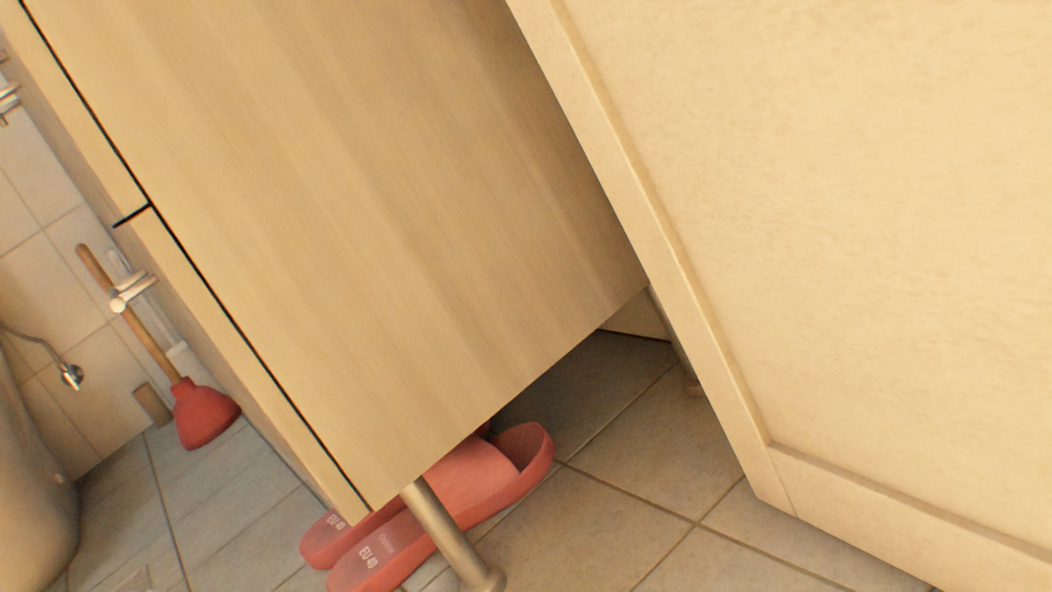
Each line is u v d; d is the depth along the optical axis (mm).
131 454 1644
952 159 271
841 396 426
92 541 1295
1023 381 303
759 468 554
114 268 1550
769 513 596
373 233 563
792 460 506
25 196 1595
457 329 603
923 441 386
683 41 358
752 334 468
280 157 526
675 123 404
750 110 349
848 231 343
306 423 579
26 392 1625
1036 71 223
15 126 1571
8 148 1568
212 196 506
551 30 432
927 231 303
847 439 447
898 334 355
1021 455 328
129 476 1512
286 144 527
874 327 367
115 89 469
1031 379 299
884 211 317
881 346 371
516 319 628
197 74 494
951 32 241
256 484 1152
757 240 406
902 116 279
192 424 1433
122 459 1647
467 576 666
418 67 570
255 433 1352
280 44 519
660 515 659
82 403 1688
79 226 1658
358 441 570
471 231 602
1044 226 254
